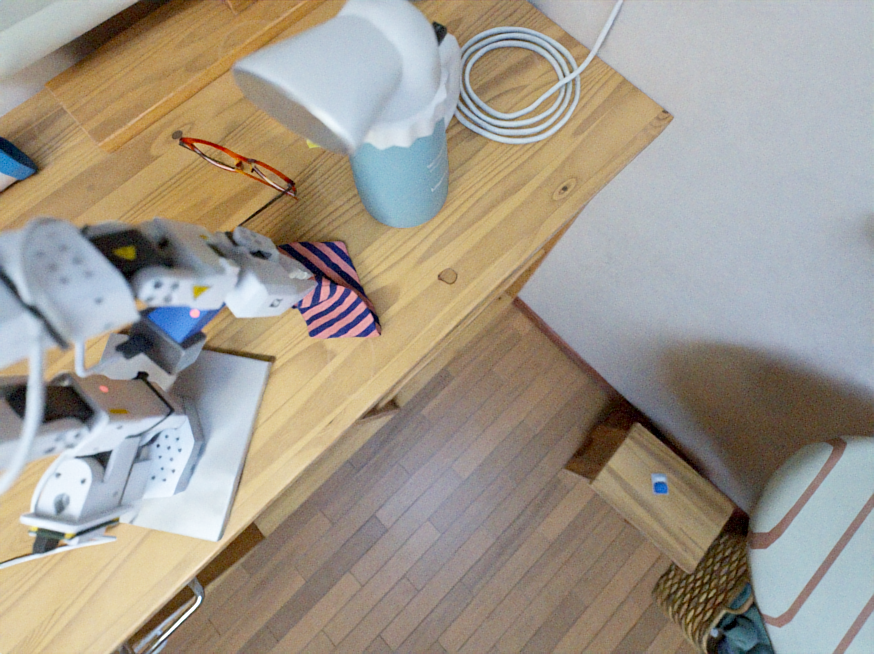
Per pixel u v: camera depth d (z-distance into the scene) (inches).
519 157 16.23
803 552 13.32
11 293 5.81
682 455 43.84
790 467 14.43
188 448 12.66
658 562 44.05
